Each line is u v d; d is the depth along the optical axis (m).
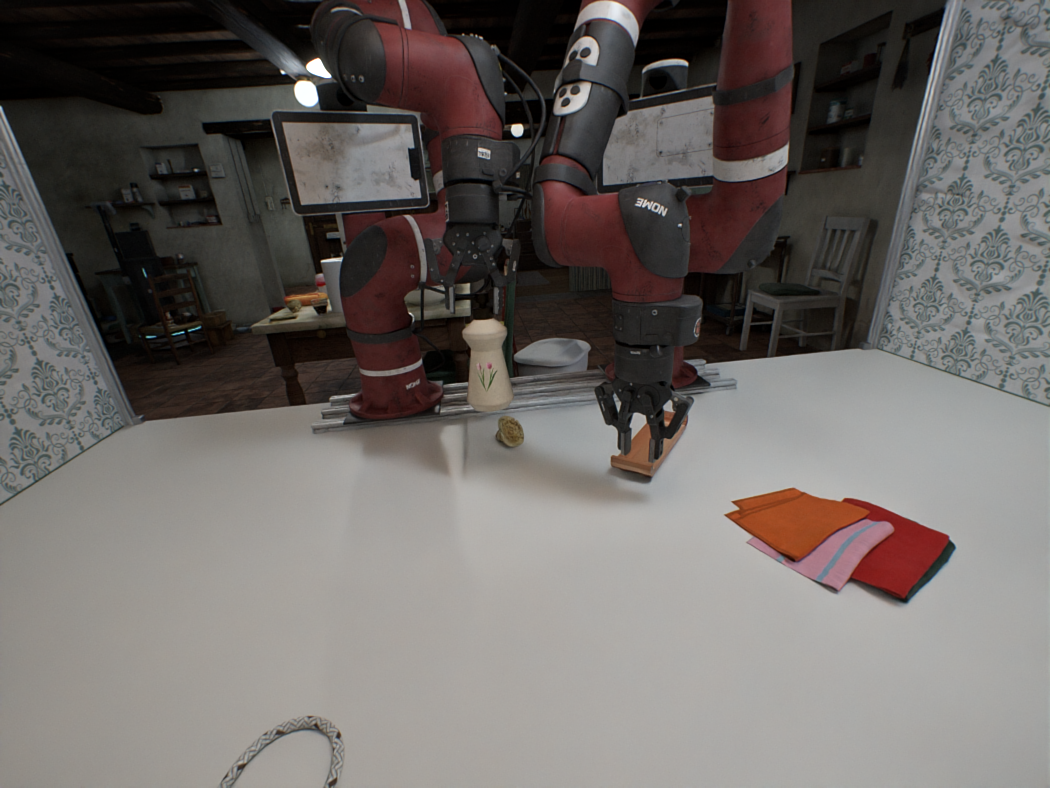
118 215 5.053
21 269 0.881
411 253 0.829
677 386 1.010
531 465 0.803
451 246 0.650
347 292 0.865
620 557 0.583
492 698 0.427
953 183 0.999
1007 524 0.591
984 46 0.915
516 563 0.586
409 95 0.577
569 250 0.577
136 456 0.939
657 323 0.550
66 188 4.910
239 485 0.807
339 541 0.649
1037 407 0.873
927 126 1.028
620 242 0.530
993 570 0.524
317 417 1.061
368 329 0.912
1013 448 0.751
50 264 0.943
